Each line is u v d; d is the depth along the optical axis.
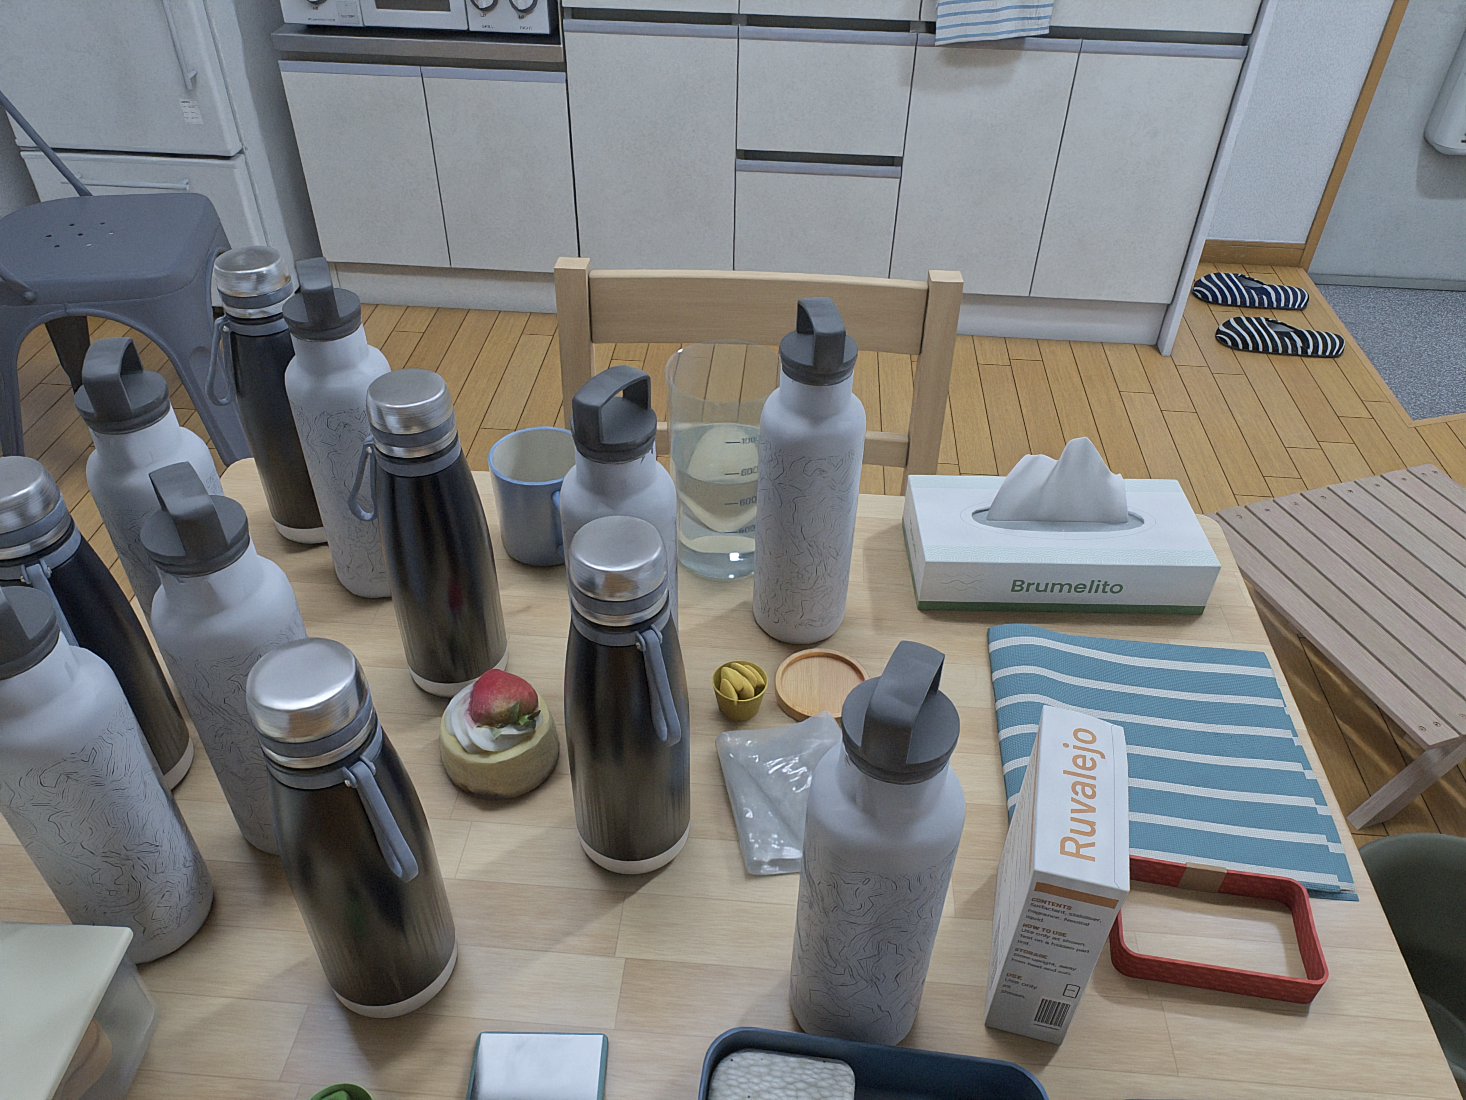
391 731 0.786
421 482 0.693
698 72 2.316
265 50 2.498
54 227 2.001
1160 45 2.214
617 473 0.655
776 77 2.310
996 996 0.605
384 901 0.555
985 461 2.274
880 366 2.559
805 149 2.400
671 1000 0.636
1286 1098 0.599
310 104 2.420
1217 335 2.674
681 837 0.697
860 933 0.528
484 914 0.676
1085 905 0.538
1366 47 2.654
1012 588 0.876
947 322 1.140
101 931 0.577
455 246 2.606
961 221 2.476
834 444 0.740
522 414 2.378
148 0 2.197
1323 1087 0.604
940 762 0.470
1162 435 2.359
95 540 2.032
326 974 0.609
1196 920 0.681
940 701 0.490
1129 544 0.878
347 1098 0.568
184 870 0.635
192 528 0.549
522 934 0.666
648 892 0.690
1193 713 0.806
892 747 0.458
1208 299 2.821
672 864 0.706
